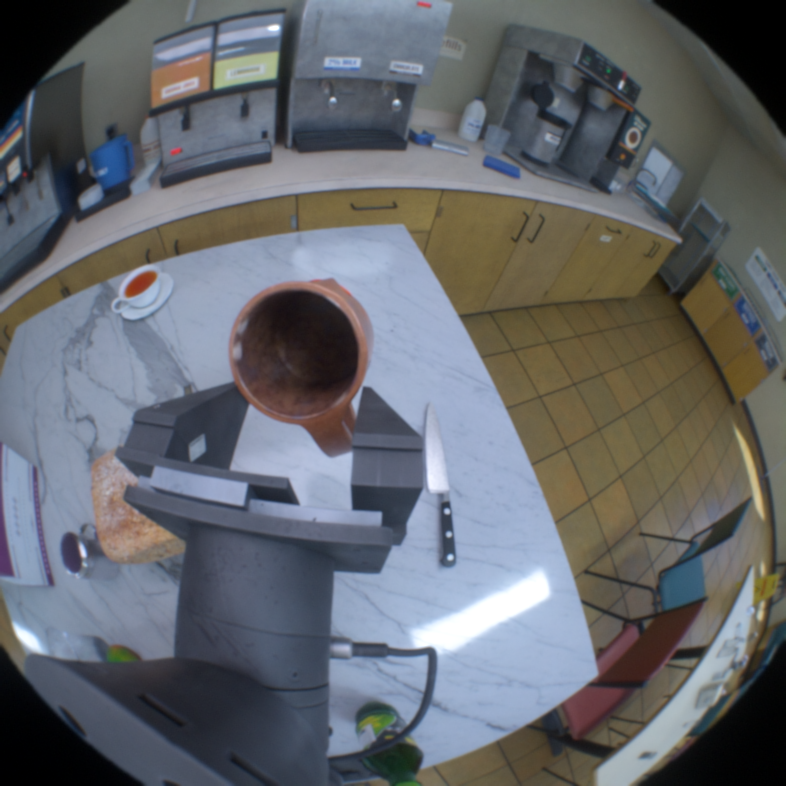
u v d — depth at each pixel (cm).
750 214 131.4
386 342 58.9
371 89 84.5
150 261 75.1
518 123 114.8
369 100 89.0
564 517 132.0
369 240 74.0
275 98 69.2
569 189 116.7
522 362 174.0
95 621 23.2
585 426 159.8
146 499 8.6
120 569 30.5
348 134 93.5
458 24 71.3
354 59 58.6
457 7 60.0
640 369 195.5
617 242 148.0
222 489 9.5
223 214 75.3
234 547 8.8
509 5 54.2
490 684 31.5
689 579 75.2
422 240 113.2
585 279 174.7
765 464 175.5
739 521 51.7
